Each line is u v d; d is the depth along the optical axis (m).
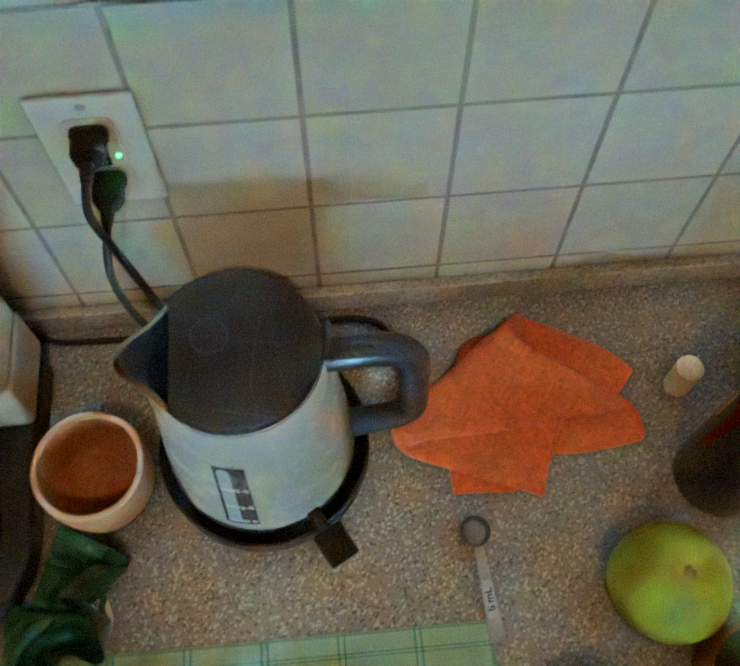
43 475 0.697
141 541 0.739
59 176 0.625
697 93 0.604
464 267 0.798
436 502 0.751
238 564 0.730
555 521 0.743
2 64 0.523
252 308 0.579
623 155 0.662
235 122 0.589
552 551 0.733
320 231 0.721
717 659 0.648
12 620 0.680
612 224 0.752
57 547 0.696
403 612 0.713
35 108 0.553
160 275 0.763
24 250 0.709
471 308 0.828
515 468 0.743
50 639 0.690
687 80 0.590
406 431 0.752
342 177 0.656
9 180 0.624
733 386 0.793
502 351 0.767
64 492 0.729
